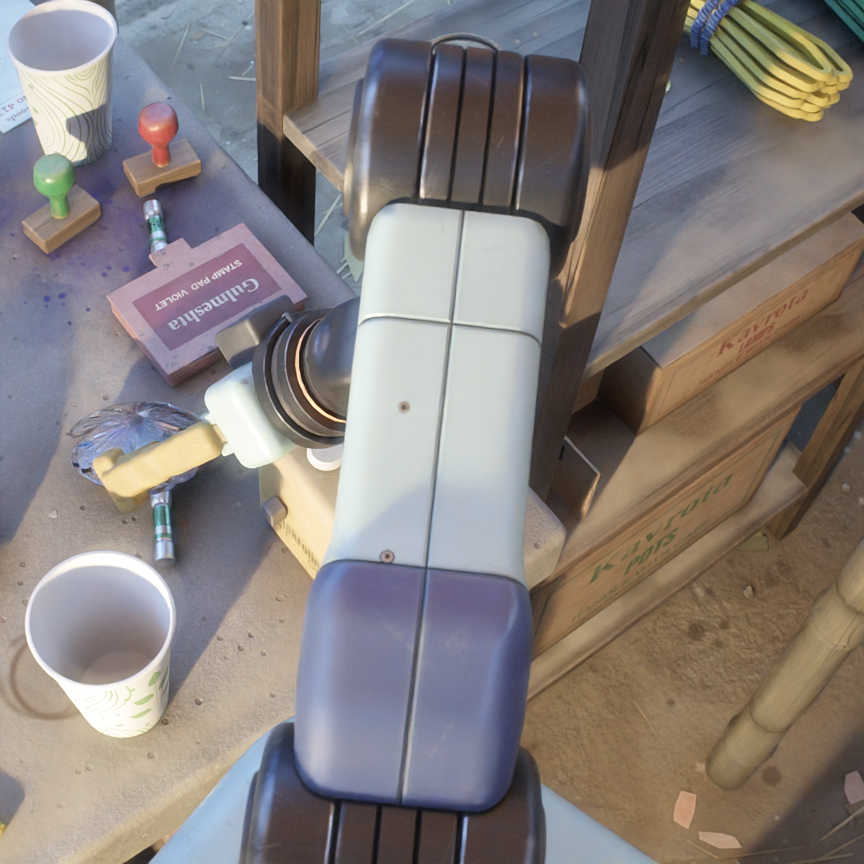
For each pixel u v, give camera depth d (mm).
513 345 405
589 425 1347
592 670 1758
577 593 1509
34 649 710
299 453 789
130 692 726
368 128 404
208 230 1001
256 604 854
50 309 955
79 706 760
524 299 407
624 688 1749
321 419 688
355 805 388
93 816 777
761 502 1740
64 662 780
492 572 392
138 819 781
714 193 1031
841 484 1929
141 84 1073
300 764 390
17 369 928
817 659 1353
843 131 1079
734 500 1673
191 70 2248
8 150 1029
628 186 772
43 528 869
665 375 1264
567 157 405
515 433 402
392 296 405
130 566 747
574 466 1248
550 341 883
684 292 979
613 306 967
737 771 1630
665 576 1676
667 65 696
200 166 1017
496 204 410
